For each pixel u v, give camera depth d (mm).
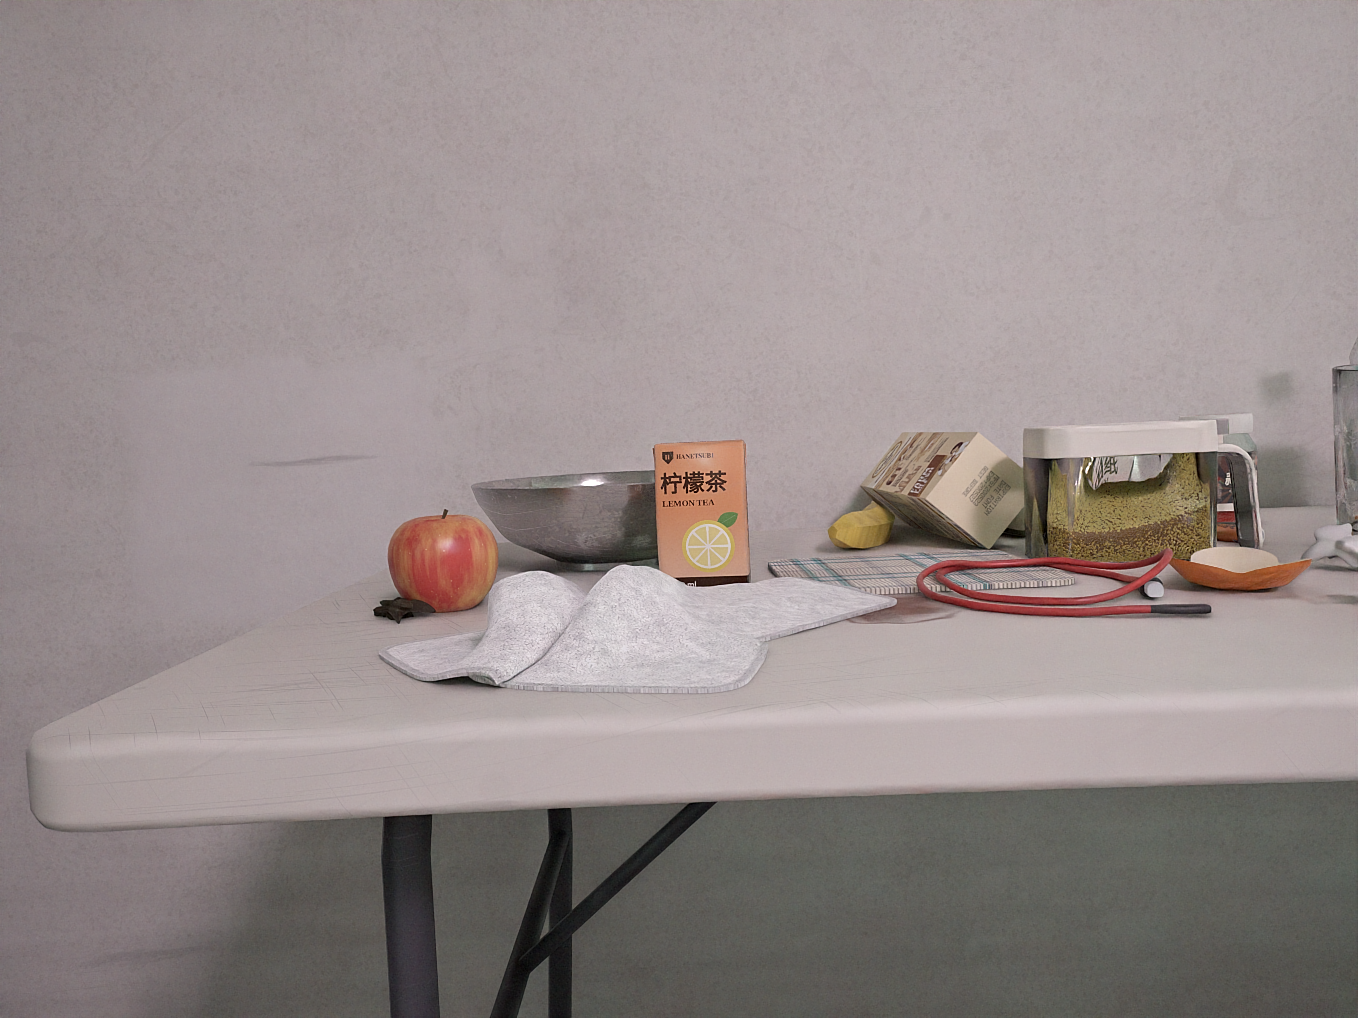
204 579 1137
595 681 456
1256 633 503
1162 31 1079
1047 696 409
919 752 405
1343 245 1095
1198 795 1146
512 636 478
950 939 1162
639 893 1161
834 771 406
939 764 405
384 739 408
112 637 1143
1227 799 1146
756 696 426
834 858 1156
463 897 1164
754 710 409
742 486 694
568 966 1060
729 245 1101
